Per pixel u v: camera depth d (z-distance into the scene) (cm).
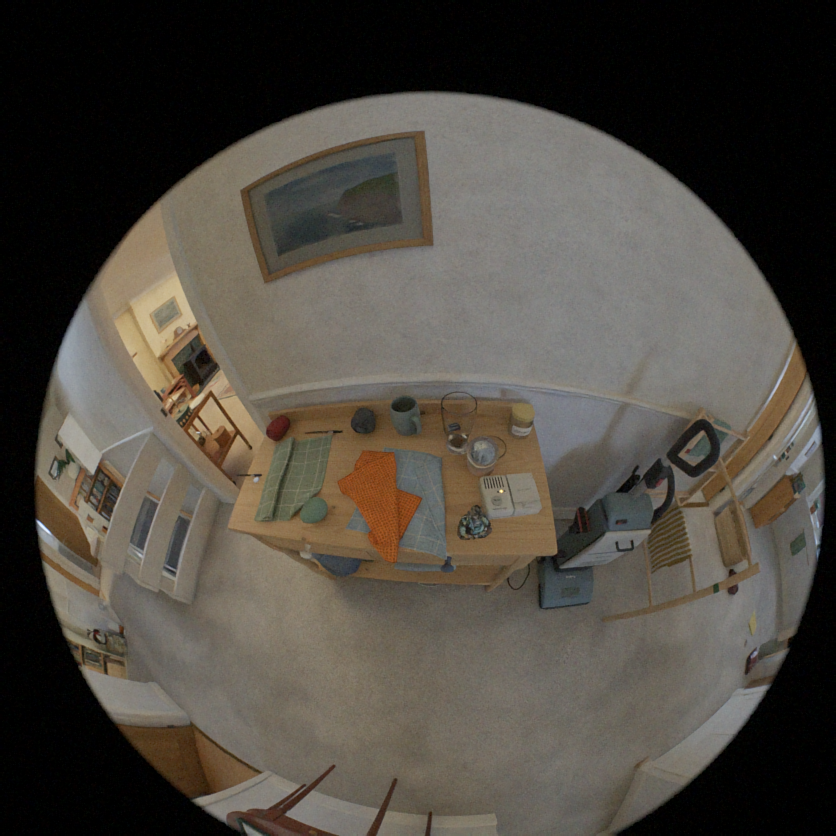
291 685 95.7
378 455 69.8
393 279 44.2
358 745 78.1
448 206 27.5
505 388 69.7
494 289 44.8
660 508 66.1
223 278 34.0
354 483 65.2
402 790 59.9
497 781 60.7
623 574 117.9
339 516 61.2
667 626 92.7
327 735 80.1
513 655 104.2
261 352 59.0
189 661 90.1
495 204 25.7
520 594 120.9
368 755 74.6
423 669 103.8
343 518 60.9
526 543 55.0
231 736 64.2
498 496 57.2
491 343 58.0
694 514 129.0
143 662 71.6
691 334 34.7
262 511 61.6
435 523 57.3
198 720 62.2
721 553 104.5
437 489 62.0
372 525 57.4
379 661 106.4
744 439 46.7
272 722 79.5
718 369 37.8
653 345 44.6
